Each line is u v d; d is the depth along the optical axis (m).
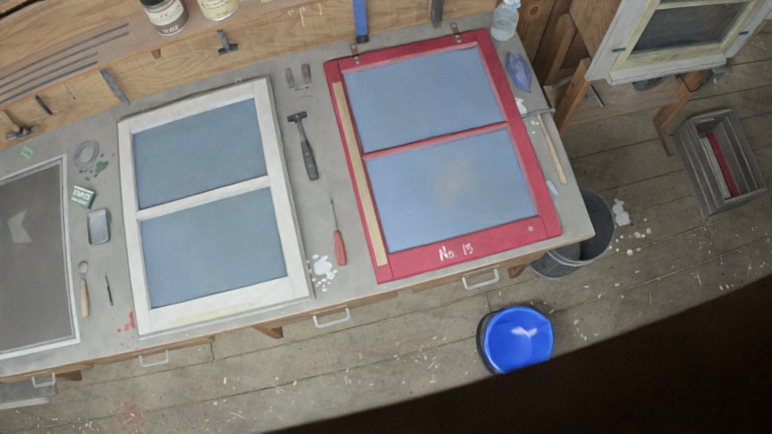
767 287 0.206
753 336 0.184
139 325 1.588
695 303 2.520
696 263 2.577
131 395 2.378
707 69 2.160
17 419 2.308
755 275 2.559
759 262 2.578
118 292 1.656
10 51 1.366
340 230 1.721
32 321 1.619
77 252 1.692
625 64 1.927
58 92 1.643
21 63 1.409
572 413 0.177
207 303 1.612
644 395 0.176
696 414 0.162
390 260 1.667
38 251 1.690
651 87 2.460
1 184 1.749
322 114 1.832
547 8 2.182
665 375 0.181
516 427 0.178
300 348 2.461
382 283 1.666
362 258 1.697
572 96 2.199
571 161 2.724
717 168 2.684
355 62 1.855
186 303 1.611
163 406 2.369
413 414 0.193
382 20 1.859
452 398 0.196
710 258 2.585
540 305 2.521
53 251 1.691
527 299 2.529
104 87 1.719
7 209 1.733
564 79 2.425
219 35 1.630
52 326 1.617
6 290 1.635
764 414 0.158
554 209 1.717
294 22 1.742
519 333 2.476
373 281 1.677
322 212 1.737
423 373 2.435
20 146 1.806
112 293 1.655
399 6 1.809
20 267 1.660
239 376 2.420
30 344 1.586
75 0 1.308
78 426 2.320
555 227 1.698
